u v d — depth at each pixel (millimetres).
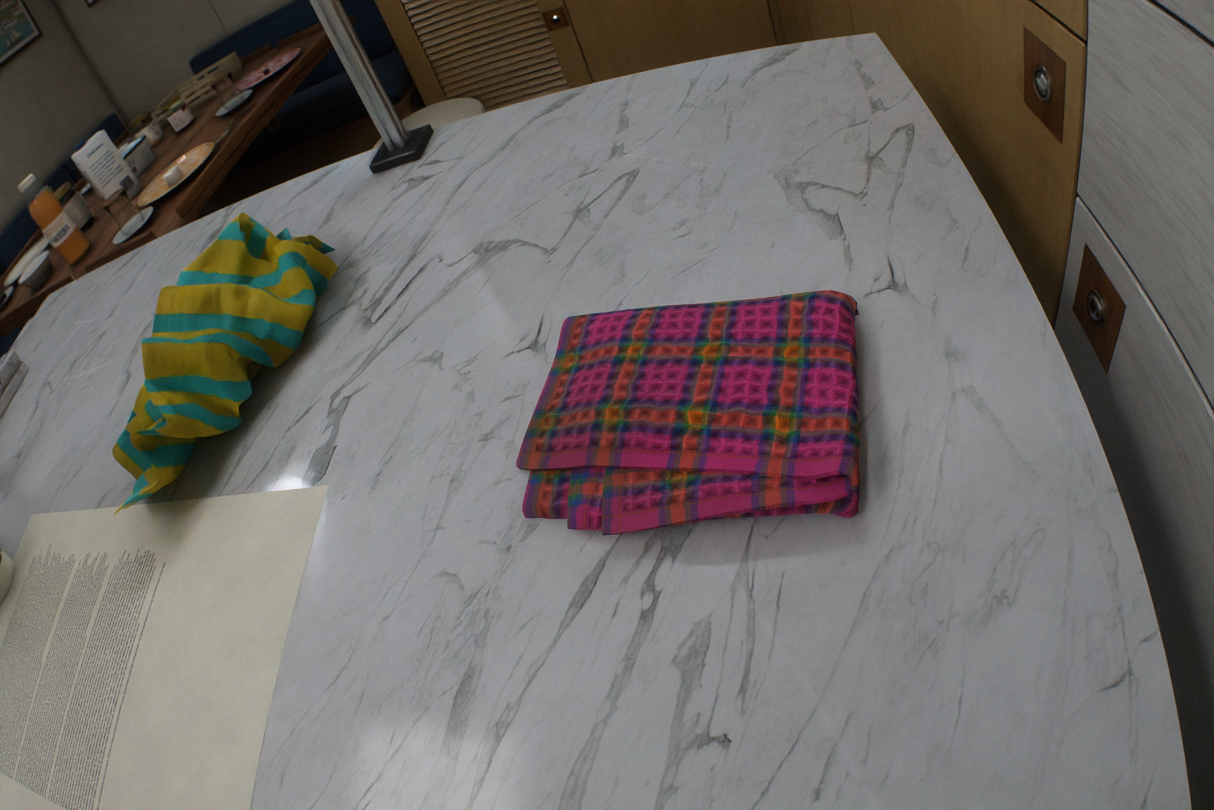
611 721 289
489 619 339
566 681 307
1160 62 259
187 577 417
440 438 429
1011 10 426
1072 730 220
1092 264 420
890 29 789
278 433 482
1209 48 212
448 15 1895
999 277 380
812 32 1401
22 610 453
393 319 525
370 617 359
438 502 397
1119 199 356
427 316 514
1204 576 303
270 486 449
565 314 468
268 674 351
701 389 365
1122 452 417
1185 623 325
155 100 2423
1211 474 294
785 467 325
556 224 541
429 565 370
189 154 1326
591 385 393
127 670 379
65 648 408
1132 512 407
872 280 408
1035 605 260
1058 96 400
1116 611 243
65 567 468
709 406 357
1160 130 283
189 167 1291
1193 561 317
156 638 390
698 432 352
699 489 332
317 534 408
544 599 338
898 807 228
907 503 312
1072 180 420
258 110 1326
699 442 349
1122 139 330
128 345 676
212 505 455
